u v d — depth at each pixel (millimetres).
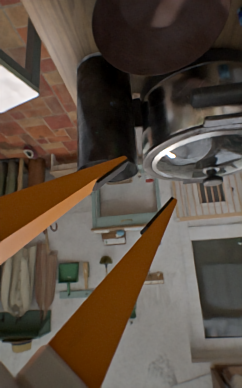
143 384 2323
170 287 2528
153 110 462
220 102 389
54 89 1826
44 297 2626
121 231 2567
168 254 2623
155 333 2429
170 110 430
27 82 552
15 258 2728
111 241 2669
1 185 2770
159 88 457
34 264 2737
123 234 2577
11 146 2578
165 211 151
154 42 410
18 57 1541
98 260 2714
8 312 2678
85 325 95
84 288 2652
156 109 455
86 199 2940
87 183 141
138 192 2868
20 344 2318
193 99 382
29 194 122
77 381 81
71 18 376
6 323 2648
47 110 2054
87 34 403
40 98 1910
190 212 2754
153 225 140
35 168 2793
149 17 379
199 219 2713
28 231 119
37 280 2705
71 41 413
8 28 1358
